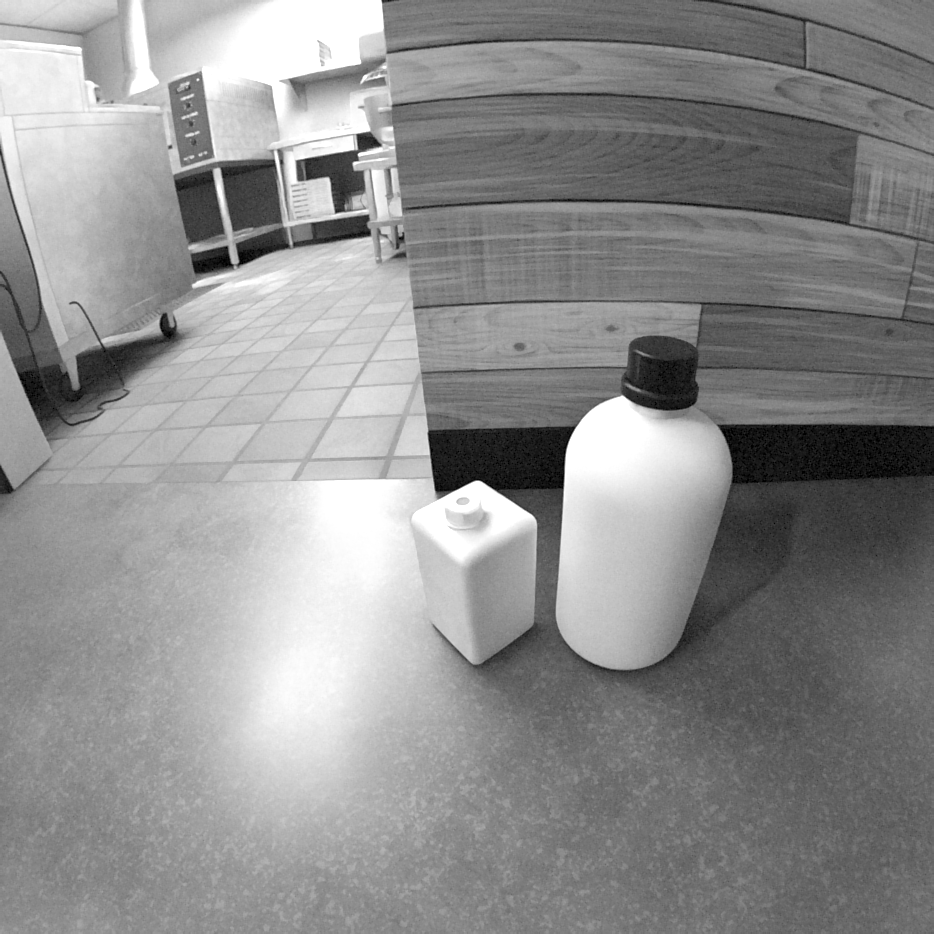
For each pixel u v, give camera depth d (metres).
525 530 0.412
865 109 0.371
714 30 0.360
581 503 0.369
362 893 0.287
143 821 0.319
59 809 0.311
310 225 4.208
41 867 0.256
